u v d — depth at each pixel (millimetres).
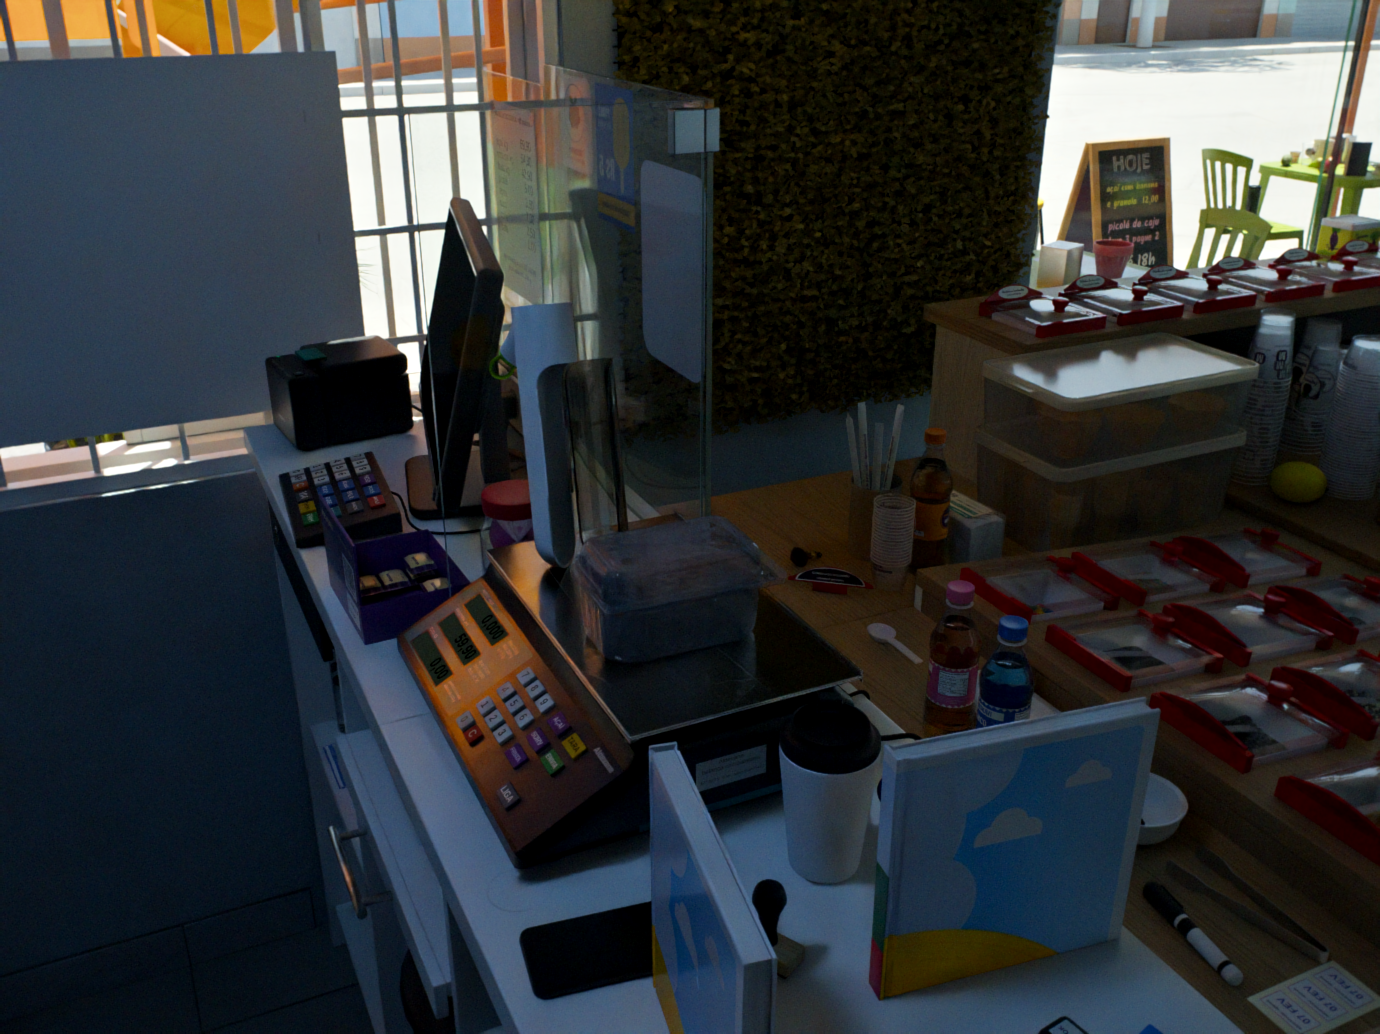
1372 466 2257
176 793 2347
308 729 2330
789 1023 936
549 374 1363
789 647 1213
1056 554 2027
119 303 2011
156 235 1998
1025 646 1720
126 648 2206
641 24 2167
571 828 1071
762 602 1297
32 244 1927
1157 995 961
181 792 2351
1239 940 1294
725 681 1157
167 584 2196
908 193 2521
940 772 884
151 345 2055
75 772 2248
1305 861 1350
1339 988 1231
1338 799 1332
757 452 2638
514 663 1269
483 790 1143
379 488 1783
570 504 1385
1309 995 1223
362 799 1573
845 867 1069
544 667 1243
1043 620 1794
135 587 2174
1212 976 1248
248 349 2124
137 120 1928
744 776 1133
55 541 2089
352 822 2071
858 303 2591
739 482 2646
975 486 2390
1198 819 1474
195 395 2114
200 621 2247
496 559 1388
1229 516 2263
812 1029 930
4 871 2257
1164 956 1273
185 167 1981
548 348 1299
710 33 2214
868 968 986
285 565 1909
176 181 1982
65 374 2014
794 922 1033
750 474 2651
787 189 2419
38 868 2283
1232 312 2391
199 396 2117
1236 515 2267
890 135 2455
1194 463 2443
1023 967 987
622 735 1090
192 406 2118
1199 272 2690
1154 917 1324
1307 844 1343
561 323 1303
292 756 2424
